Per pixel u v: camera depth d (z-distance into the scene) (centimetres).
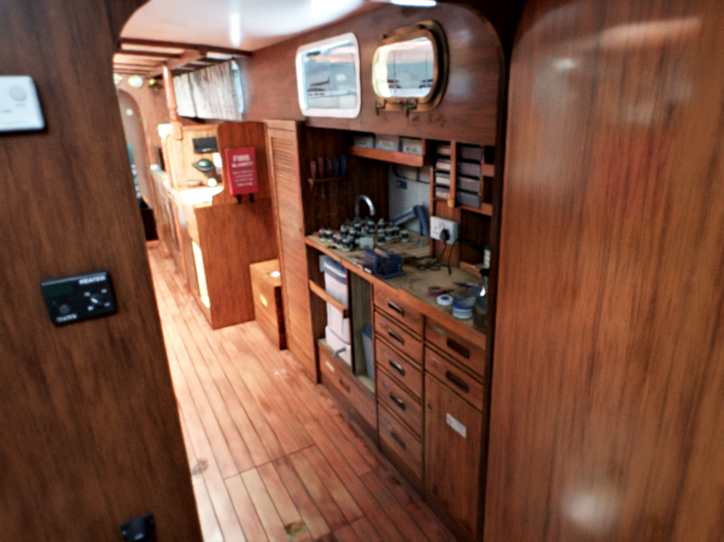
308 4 164.8
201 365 312.9
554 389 99.5
